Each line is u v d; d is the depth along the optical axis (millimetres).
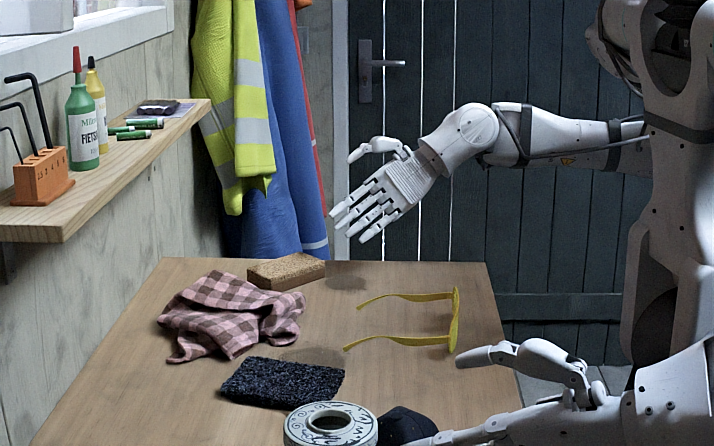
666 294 1133
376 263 1389
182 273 1349
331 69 2510
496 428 579
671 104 985
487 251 2707
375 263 1389
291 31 1822
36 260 901
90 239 1076
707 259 968
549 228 2671
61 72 947
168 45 1439
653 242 1098
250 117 1615
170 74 1459
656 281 1133
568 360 560
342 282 1312
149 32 1301
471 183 2642
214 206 1850
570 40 2487
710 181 979
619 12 1079
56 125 953
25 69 846
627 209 2636
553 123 1323
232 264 1388
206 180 1767
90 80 926
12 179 836
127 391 980
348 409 679
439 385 997
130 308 1215
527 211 2658
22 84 840
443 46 2518
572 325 2769
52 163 786
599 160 1328
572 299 2721
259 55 1649
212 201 1829
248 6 1601
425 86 2559
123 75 1199
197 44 1568
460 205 2666
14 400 833
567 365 547
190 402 959
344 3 2444
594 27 1185
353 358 1068
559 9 2460
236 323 1093
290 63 1826
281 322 1122
